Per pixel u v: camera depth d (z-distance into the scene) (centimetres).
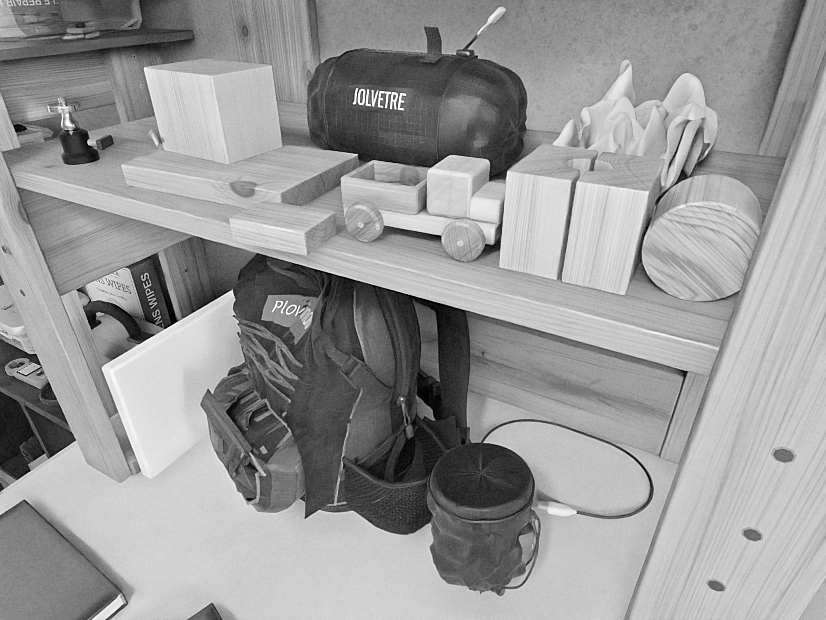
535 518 53.0
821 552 25.9
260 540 65.0
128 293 113.3
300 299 62.2
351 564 62.2
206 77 42.1
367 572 61.3
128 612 57.8
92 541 65.1
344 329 53.1
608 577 60.5
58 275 60.9
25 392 107.4
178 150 48.3
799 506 25.4
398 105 44.9
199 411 77.3
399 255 34.8
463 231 32.7
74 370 62.4
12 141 72.3
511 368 80.6
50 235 59.0
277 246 35.4
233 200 42.2
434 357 87.4
